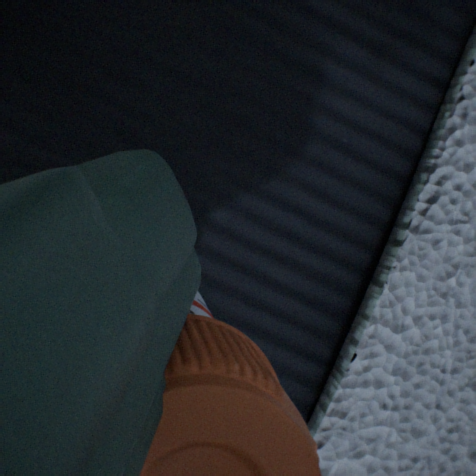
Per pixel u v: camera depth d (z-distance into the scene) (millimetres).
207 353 55
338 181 132
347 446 132
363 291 135
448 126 128
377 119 132
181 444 50
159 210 58
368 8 129
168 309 54
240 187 130
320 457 131
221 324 66
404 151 133
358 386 130
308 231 132
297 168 131
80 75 124
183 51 126
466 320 132
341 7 129
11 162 124
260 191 130
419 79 132
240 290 132
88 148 125
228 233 130
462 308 132
